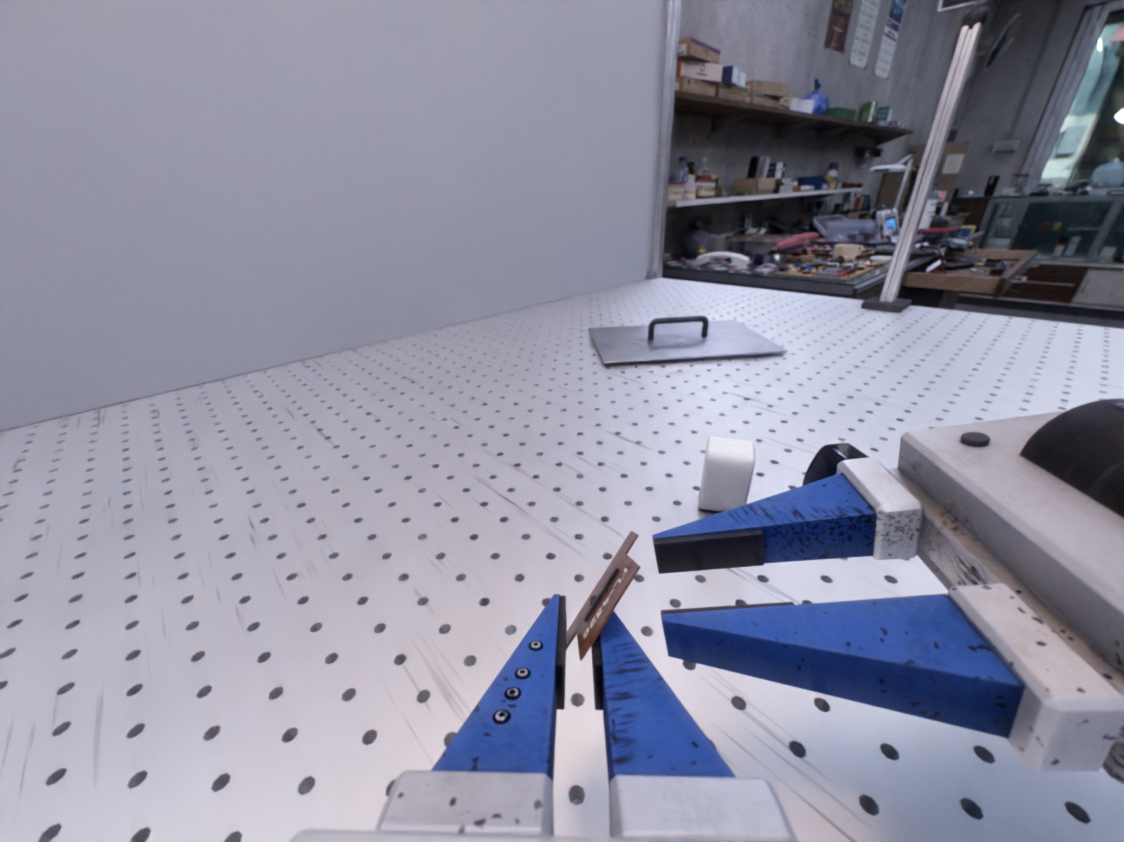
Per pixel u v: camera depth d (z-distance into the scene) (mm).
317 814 164
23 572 284
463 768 79
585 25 783
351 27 565
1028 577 96
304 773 176
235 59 504
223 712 199
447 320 791
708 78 1704
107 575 278
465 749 83
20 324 461
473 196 748
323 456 399
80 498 356
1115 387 454
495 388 524
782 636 98
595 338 660
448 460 383
